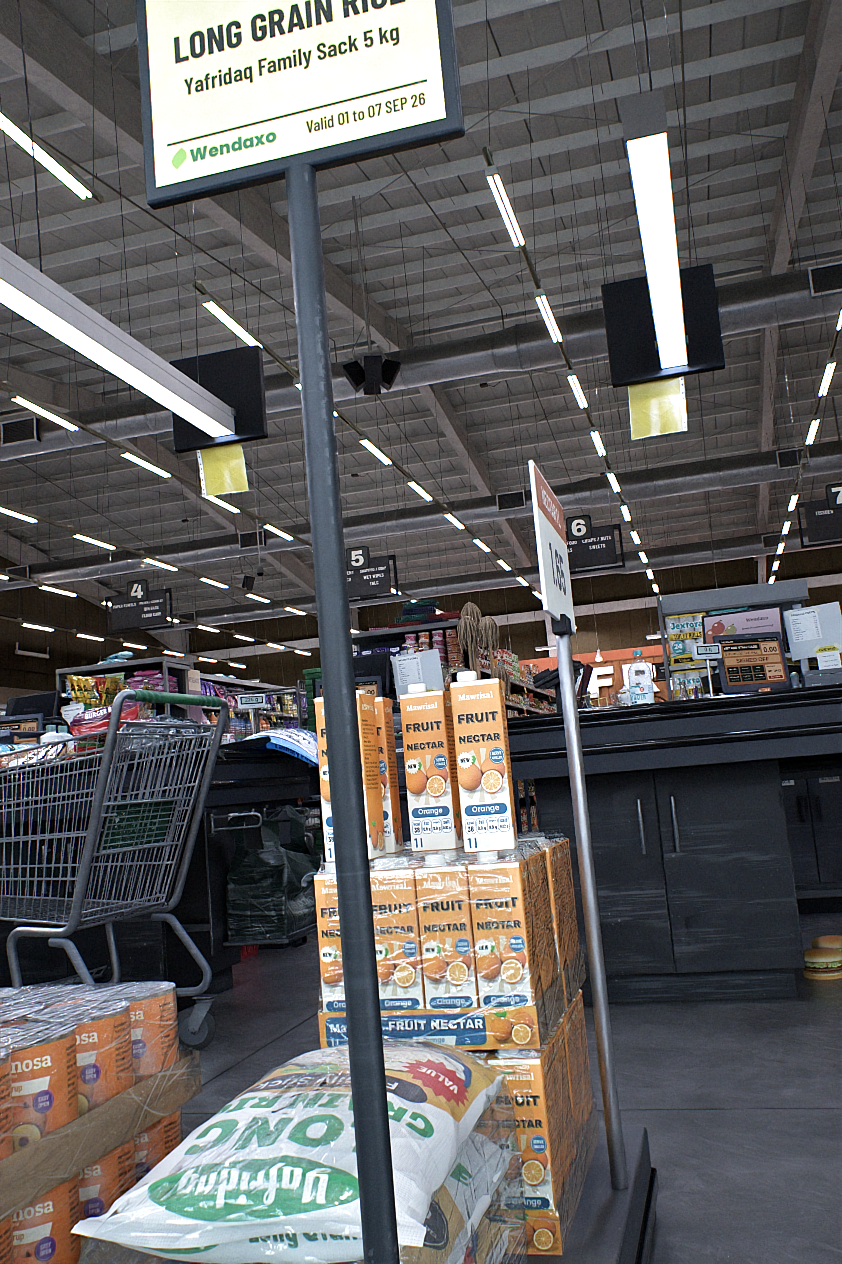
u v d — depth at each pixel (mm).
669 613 8839
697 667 8722
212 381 5316
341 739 688
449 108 722
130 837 3059
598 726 3179
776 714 3020
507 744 1462
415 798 1547
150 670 10068
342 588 704
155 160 776
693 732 3090
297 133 748
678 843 3281
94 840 2830
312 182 743
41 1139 953
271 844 3628
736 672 5297
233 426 5244
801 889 3436
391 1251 648
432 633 9372
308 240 734
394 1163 843
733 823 3286
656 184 3188
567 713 1604
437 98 724
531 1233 1336
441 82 724
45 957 3833
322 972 1443
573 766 1593
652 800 3354
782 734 3003
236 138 761
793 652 5478
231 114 764
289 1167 822
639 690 4042
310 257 733
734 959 3242
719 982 3301
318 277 733
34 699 6575
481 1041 1373
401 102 730
